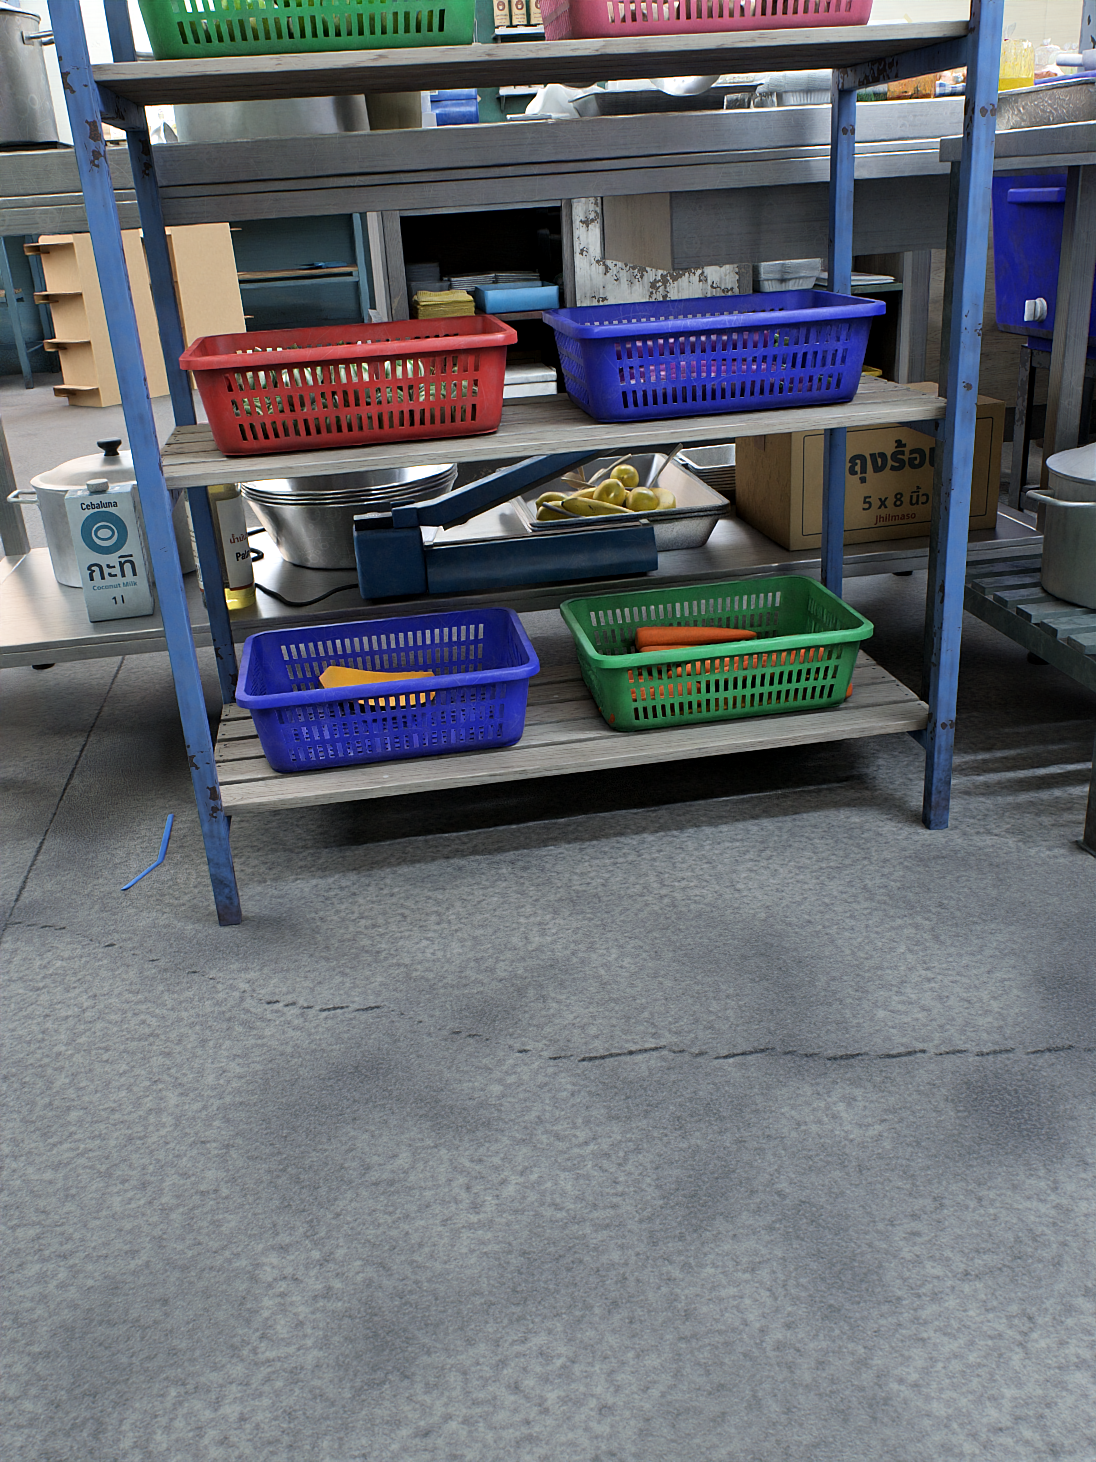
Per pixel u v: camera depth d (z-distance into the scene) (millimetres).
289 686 1719
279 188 1627
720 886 1510
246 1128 1163
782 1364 898
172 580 1333
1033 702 1963
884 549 1997
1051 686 2018
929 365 3649
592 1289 970
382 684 1490
